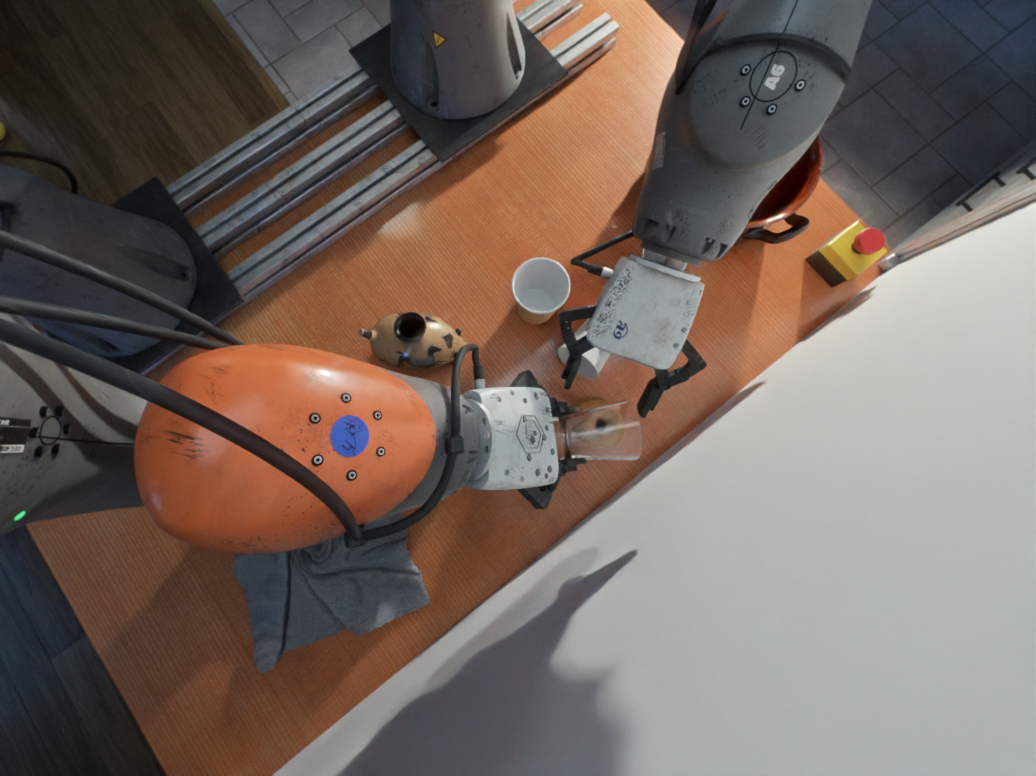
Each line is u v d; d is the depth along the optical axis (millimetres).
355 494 222
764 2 254
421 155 685
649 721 221
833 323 632
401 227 709
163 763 586
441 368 671
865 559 217
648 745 209
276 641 597
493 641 459
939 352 347
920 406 300
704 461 498
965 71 1539
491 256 700
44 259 173
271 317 687
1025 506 184
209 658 607
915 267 595
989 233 511
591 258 697
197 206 703
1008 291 357
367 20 1598
